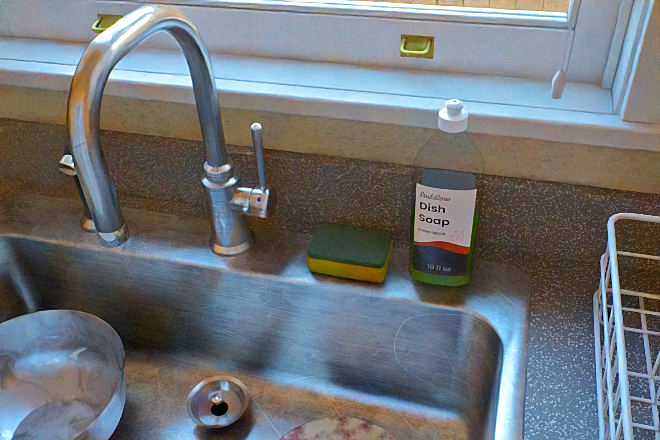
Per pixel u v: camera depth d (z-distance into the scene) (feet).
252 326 2.814
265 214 2.533
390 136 2.563
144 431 2.829
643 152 2.315
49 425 2.855
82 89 1.630
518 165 2.486
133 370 3.085
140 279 2.832
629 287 2.474
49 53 2.877
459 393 2.690
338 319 2.636
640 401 1.994
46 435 2.815
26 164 3.145
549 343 2.278
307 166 2.681
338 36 2.609
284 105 2.492
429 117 2.352
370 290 2.509
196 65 2.207
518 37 2.413
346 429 2.726
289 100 2.471
